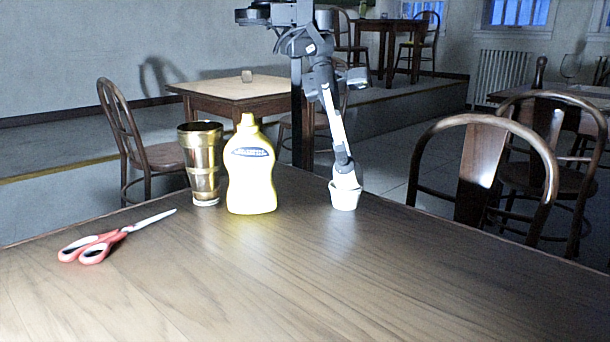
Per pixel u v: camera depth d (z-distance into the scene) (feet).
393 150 11.855
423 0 18.062
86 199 7.311
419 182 9.500
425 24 16.809
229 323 1.596
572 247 5.163
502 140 3.411
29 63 9.501
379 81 16.780
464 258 2.036
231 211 2.500
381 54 16.669
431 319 1.618
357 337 1.526
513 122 3.330
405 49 18.959
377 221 2.415
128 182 7.787
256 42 13.898
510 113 6.683
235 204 2.469
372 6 17.479
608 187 9.214
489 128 3.474
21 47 9.309
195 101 7.502
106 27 10.474
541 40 14.793
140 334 1.537
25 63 9.446
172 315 1.639
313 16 2.549
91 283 1.836
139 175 7.908
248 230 2.310
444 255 2.062
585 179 4.894
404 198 8.641
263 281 1.856
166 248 2.124
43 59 9.679
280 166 3.328
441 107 15.985
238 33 13.305
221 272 1.922
